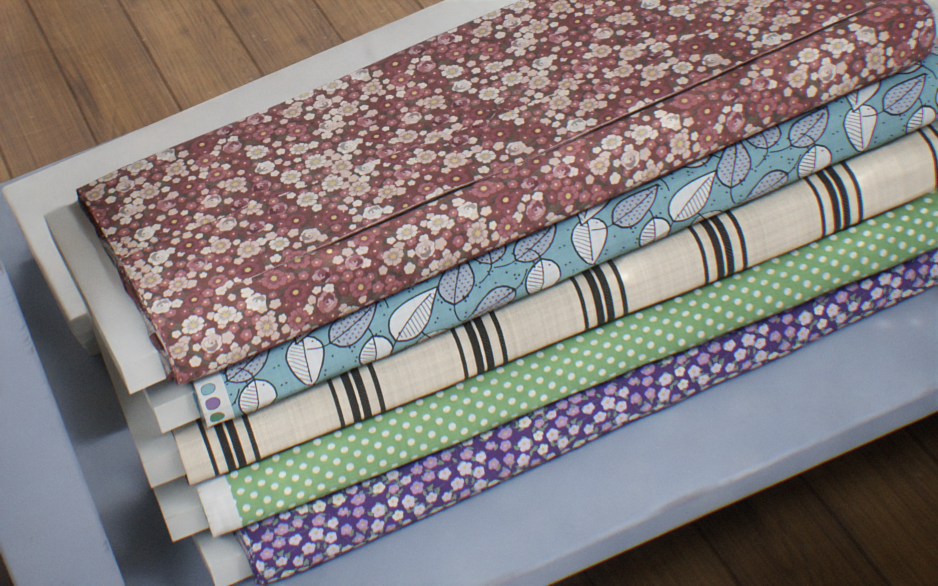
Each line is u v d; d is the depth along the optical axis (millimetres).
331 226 1154
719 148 1189
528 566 1205
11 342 1009
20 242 1541
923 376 1256
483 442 1233
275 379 1153
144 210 1202
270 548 1210
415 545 1235
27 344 1012
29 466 1046
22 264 1520
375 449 1203
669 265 1209
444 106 1222
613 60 1221
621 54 1224
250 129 1242
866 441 1248
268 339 1131
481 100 1219
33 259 1522
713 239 1212
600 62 1222
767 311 1243
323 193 1177
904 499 1473
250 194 1193
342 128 1225
